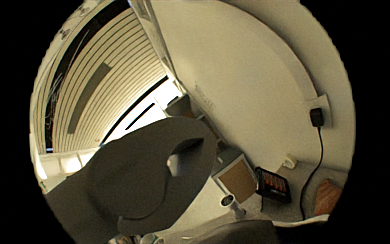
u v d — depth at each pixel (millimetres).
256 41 132
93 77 693
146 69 1402
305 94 89
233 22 129
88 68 524
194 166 65
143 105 2370
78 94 611
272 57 128
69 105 529
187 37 346
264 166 526
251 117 397
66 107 482
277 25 52
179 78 1221
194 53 431
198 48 365
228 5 78
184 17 221
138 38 763
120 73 1065
